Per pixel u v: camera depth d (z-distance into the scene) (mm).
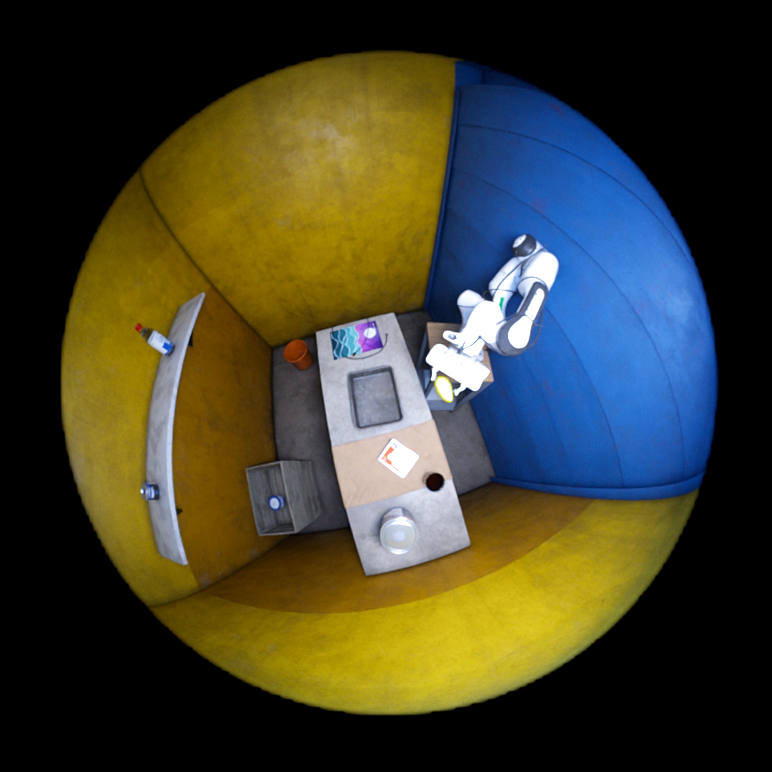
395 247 1386
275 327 1803
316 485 1517
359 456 839
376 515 737
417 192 975
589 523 380
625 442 379
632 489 302
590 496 511
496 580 387
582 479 596
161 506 350
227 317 1283
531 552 438
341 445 859
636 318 287
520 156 374
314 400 1844
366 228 1172
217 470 867
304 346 1924
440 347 589
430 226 1254
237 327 1423
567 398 675
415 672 123
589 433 564
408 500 761
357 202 971
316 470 1588
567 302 554
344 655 192
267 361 1909
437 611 338
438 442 853
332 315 1933
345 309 1910
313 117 384
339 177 783
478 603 318
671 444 171
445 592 419
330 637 263
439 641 217
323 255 1281
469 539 726
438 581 491
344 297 1756
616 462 418
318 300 1688
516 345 438
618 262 279
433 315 2124
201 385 915
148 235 375
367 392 953
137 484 321
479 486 1502
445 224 1197
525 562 405
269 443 1567
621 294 317
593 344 488
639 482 287
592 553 250
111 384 290
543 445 882
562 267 514
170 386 543
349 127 498
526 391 968
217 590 383
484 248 929
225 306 1261
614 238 251
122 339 355
